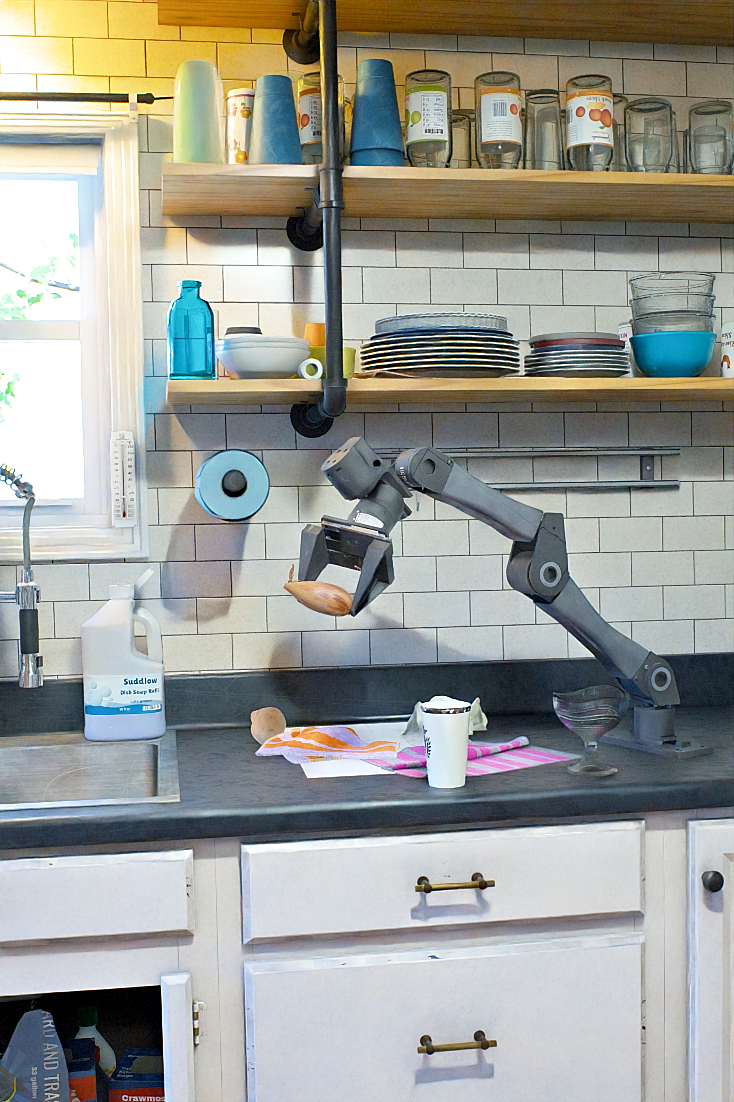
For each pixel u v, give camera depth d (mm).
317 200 2096
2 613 2290
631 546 2463
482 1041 1774
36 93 2193
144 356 2308
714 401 2476
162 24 2276
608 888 1826
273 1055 1763
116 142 2271
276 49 2319
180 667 2342
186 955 1759
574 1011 1827
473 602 2421
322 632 2379
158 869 1728
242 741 2210
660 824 1855
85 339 2356
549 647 2447
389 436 2382
